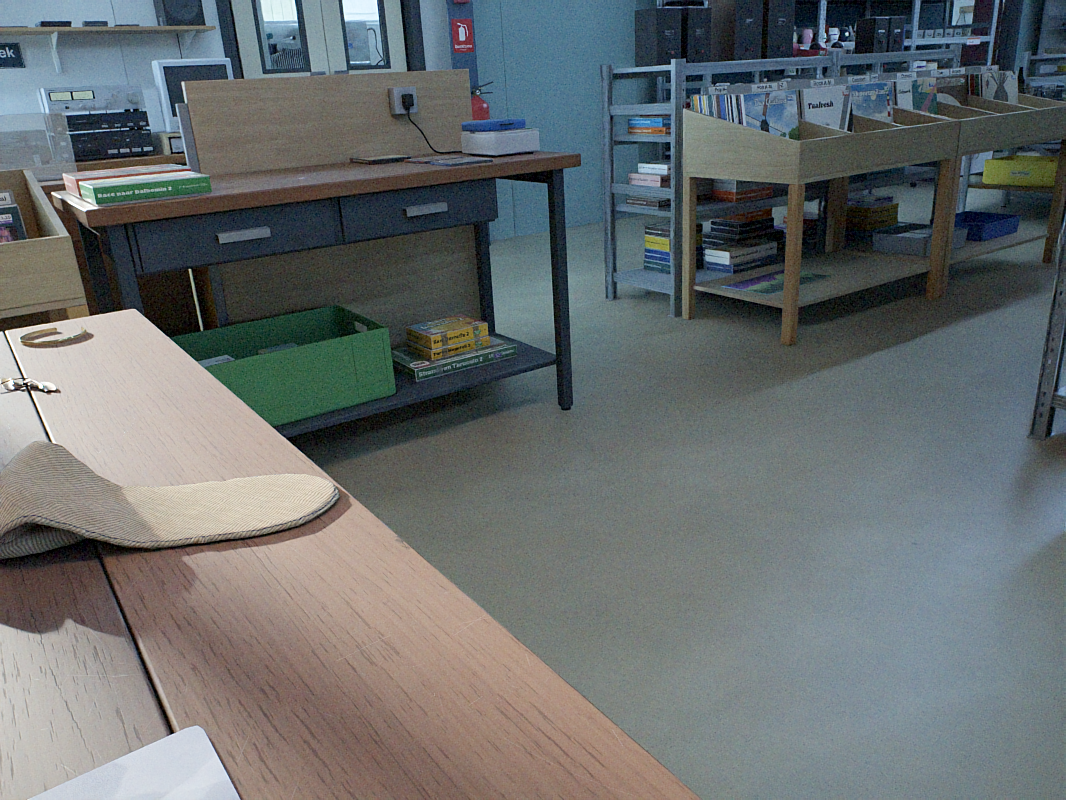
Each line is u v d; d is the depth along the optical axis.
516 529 2.153
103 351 0.786
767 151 3.298
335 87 2.736
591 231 6.324
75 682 0.334
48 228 2.072
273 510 0.455
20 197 2.276
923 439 2.526
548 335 3.789
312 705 0.313
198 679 0.331
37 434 0.593
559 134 6.283
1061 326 2.364
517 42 5.892
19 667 0.345
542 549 2.054
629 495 2.294
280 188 2.124
